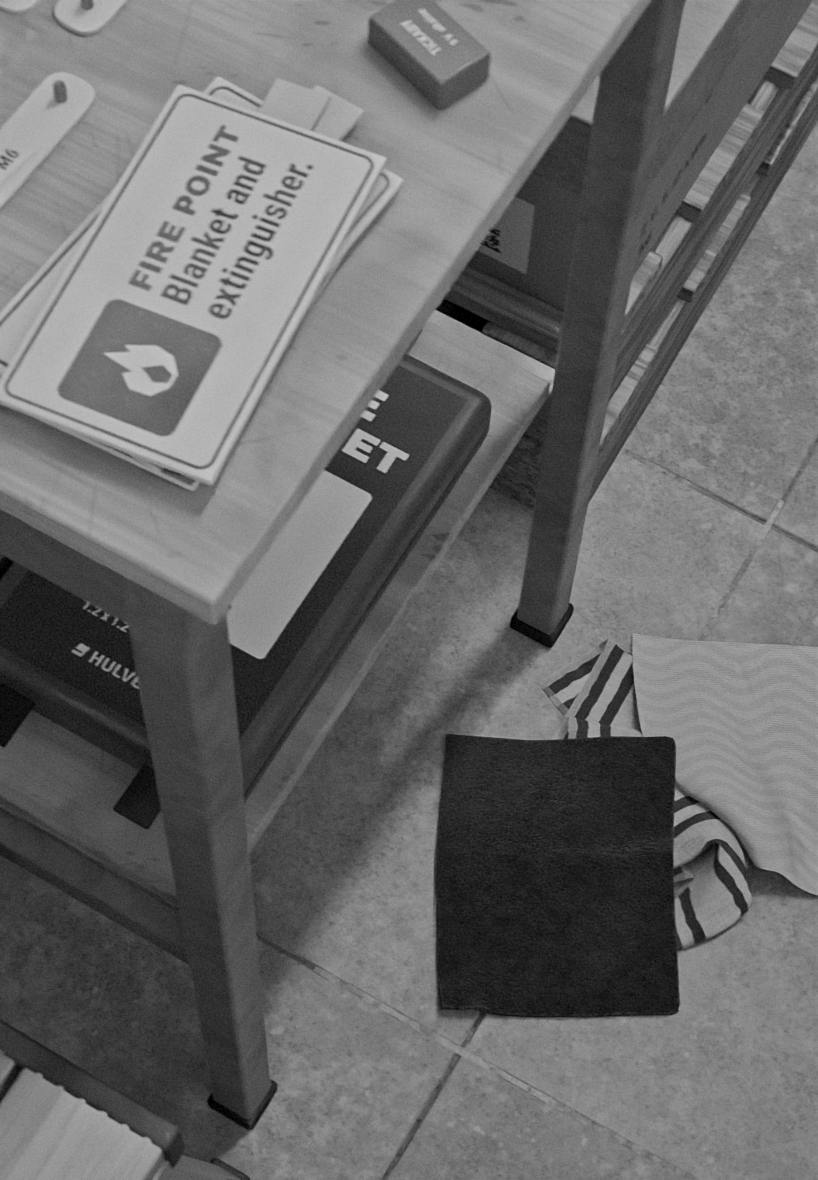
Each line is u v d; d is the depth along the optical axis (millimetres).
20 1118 1010
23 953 1559
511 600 1686
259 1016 1358
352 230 866
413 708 1647
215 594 810
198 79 908
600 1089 1531
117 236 855
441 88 892
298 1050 1536
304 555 1294
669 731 1623
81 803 1271
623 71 1125
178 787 1018
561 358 1361
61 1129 1007
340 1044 1539
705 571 1702
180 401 825
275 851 1597
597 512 1720
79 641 1267
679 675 1659
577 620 1681
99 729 1253
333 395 847
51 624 1271
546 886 1576
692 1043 1546
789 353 1786
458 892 1582
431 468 1322
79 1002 1546
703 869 1581
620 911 1574
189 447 817
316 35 920
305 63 913
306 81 909
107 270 849
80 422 820
